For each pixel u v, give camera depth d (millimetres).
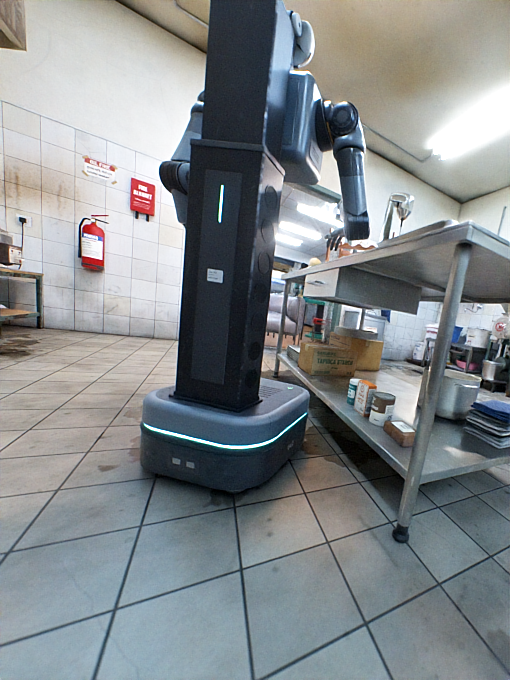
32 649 396
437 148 3310
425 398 659
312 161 838
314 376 1567
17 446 823
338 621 502
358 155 836
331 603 532
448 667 462
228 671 409
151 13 2299
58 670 380
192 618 467
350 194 864
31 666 379
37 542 549
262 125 669
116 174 2469
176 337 2976
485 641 512
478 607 575
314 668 430
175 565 552
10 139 2133
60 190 2321
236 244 703
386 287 1245
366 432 902
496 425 978
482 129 2856
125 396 1310
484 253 706
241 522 688
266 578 558
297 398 974
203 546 604
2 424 919
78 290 2510
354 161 835
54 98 2197
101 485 728
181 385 782
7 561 505
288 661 433
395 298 1284
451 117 2834
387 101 2774
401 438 836
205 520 674
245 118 673
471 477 1117
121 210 2537
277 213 772
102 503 671
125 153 2469
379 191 3809
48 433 914
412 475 685
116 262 2598
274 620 486
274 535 666
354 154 829
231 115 677
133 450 903
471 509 905
